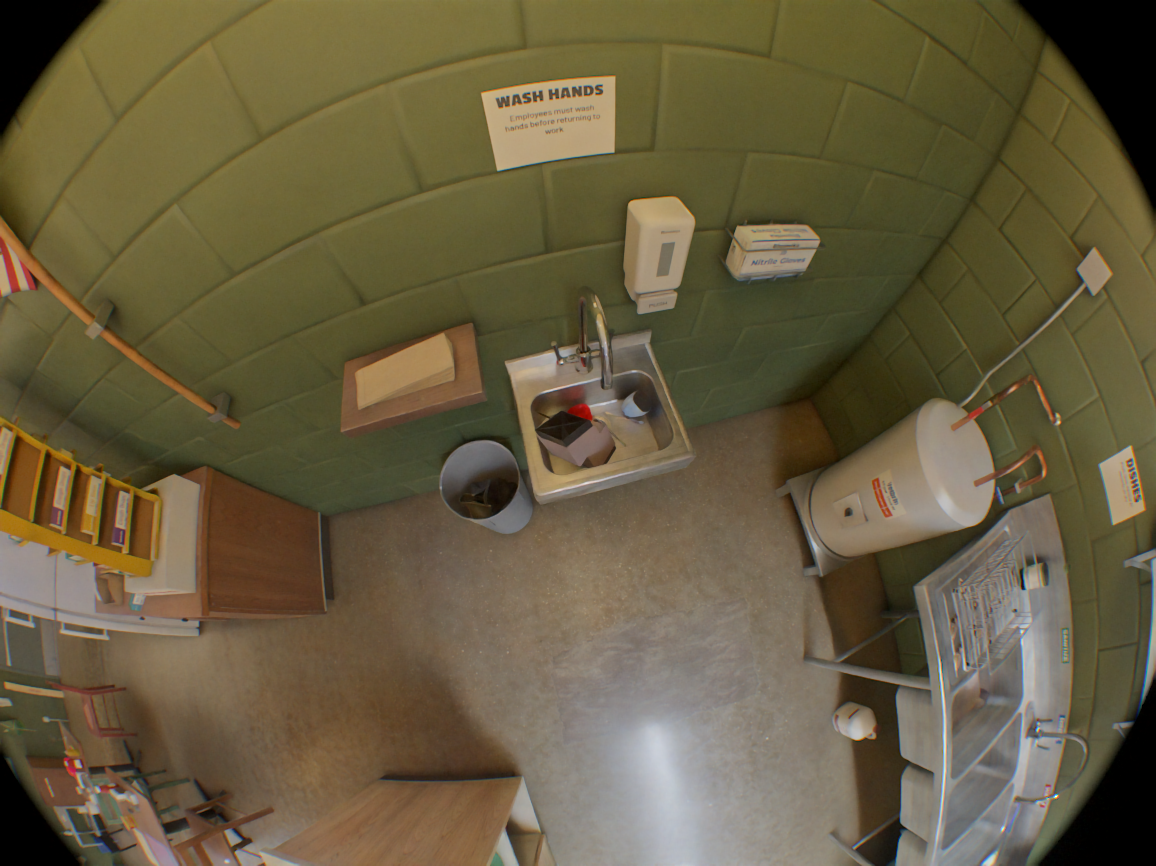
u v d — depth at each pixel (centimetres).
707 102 42.4
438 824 81.5
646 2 26.2
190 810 68.0
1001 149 31.4
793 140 48.6
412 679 145.5
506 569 164.0
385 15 22.3
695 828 106.6
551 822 114.5
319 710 138.0
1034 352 49.6
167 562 73.1
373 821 79.3
